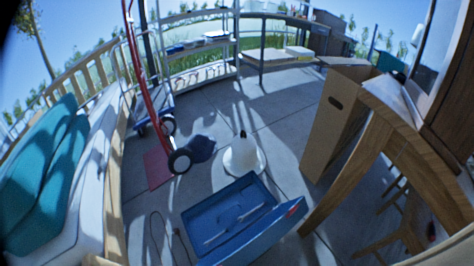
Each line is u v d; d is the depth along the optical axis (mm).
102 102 756
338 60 651
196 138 1009
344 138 775
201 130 1248
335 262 614
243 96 1653
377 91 214
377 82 267
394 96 229
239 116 1396
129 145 1084
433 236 210
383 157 1154
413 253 265
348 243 677
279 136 1243
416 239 256
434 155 113
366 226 732
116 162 628
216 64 2105
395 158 234
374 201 848
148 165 956
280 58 1921
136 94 1554
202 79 1700
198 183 915
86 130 424
